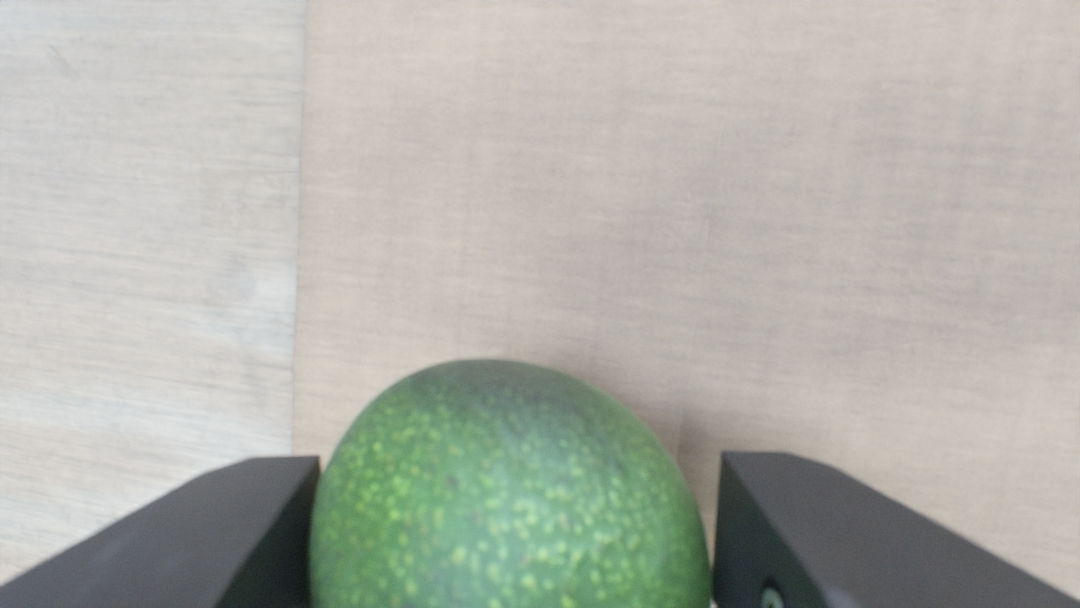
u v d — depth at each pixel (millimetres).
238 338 177
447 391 76
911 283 138
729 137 140
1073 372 134
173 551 68
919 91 132
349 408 168
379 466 71
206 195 172
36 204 183
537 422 73
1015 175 131
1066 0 125
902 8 130
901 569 65
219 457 184
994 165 131
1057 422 136
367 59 154
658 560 73
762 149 139
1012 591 62
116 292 182
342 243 162
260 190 169
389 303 162
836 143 136
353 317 164
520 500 66
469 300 157
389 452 71
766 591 74
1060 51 126
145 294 181
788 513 76
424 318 160
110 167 177
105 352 186
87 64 174
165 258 178
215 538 70
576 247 150
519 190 151
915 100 132
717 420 150
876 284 139
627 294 150
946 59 130
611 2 141
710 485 152
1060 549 139
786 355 145
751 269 143
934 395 140
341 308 164
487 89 149
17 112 180
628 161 145
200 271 176
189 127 170
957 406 139
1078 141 128
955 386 139
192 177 172
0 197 186
